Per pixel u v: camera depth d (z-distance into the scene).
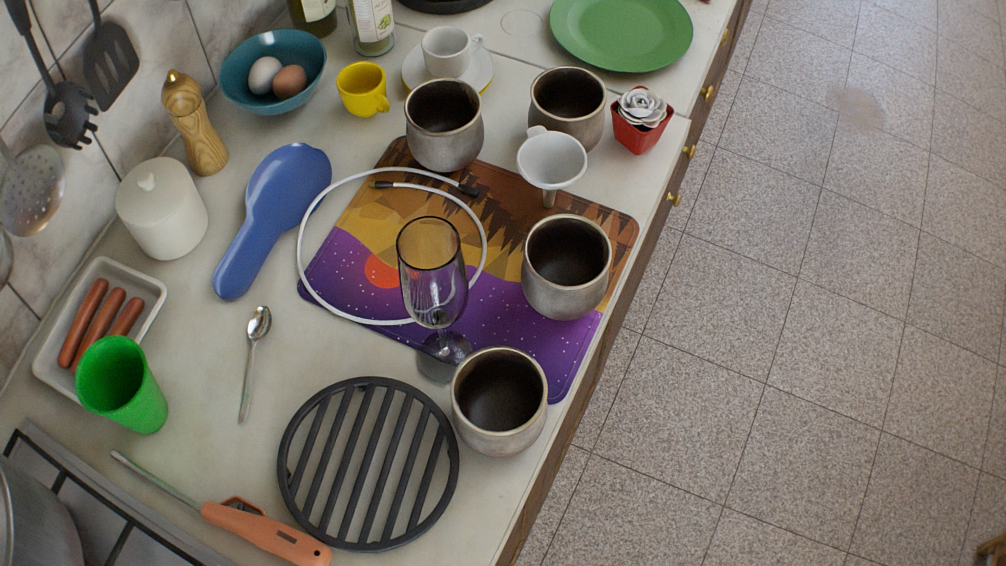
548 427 0.790
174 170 0.849
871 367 1.791
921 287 1.900
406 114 0.879
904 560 1.549
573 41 1.040
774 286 1.903
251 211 0.902
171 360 0.824
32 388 0.803
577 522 1.623
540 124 0.907
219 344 0.835
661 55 1.028
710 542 1.595
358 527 0.738
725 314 1.866
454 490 0.743
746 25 2.376
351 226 0.907
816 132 2.155
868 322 1.851
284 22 1.089
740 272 1.923
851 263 1.937
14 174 0.687
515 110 0.997
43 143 0.750
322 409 0.780
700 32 1.074
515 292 0.863
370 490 0.757
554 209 0.917
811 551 1.575
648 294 1.893
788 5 2.436
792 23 2.390
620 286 0.875
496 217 0.912
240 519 0.716
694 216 2.006
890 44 2.364
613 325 1.449
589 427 1.729
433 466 0.752
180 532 0.722
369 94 0.943
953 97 2.255
